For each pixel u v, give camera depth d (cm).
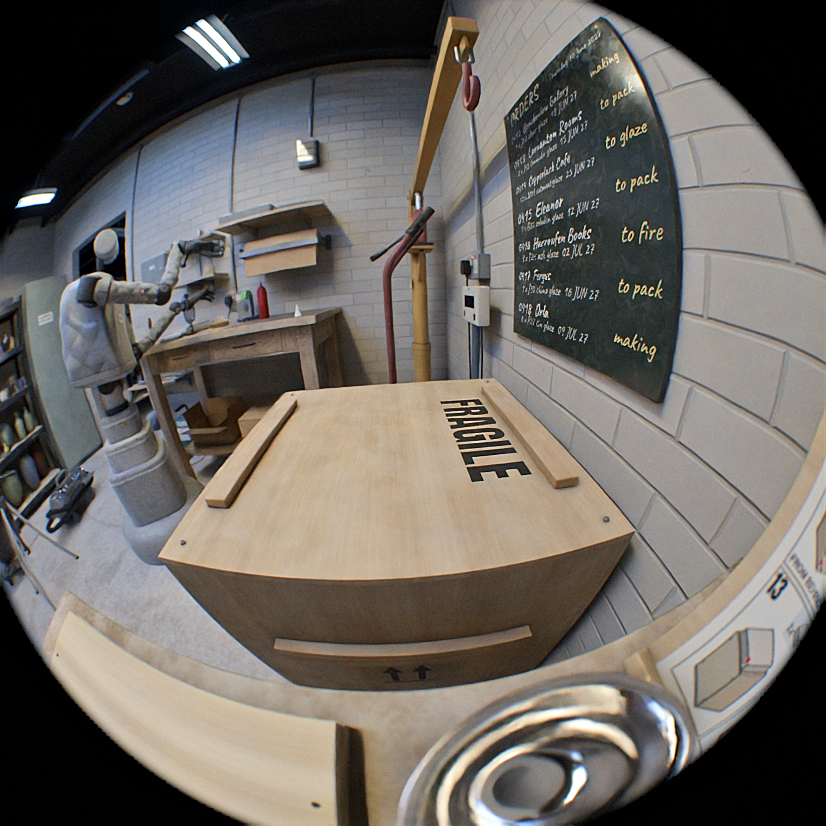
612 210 28.0
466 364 136.6
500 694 11.0
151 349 109.0
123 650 8.2
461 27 16.9
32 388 91.1
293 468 45.7
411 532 32.9
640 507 31.9
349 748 7.9
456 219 121.7
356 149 127.3
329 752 6.6
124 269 478.0
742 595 6.1
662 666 8.1
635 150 18.9
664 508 27.2
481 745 7.2
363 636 33.2
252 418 142.5
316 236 136.7
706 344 20.1
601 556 29.4
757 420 14.1
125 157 84.5
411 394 74.8
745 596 5.9
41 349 99.3
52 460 129.6
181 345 110.8
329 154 127.0
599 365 39.2
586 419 46.3
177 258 84.2
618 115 17.6
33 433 91.8
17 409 81.3
